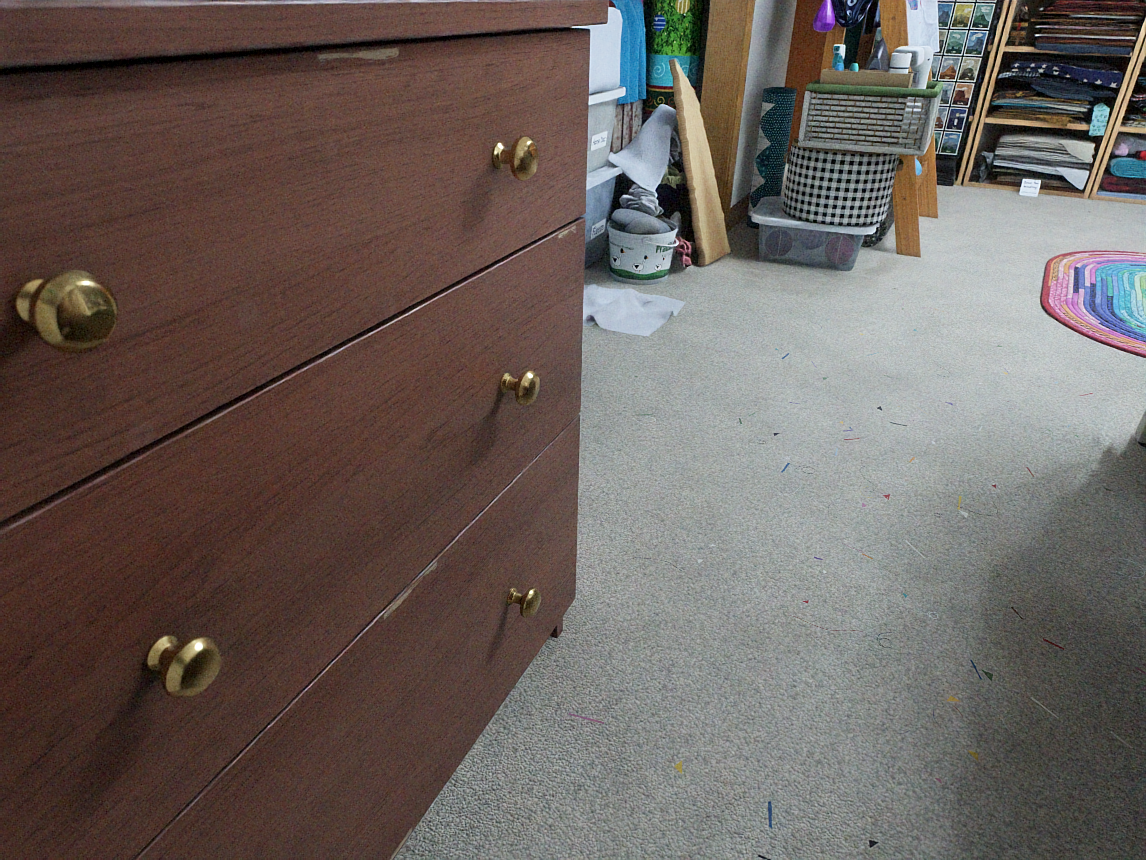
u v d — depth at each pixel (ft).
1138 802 2.898
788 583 3.936
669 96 9.092
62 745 1.246
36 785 1.220
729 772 2.979
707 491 4.645
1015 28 11.076
